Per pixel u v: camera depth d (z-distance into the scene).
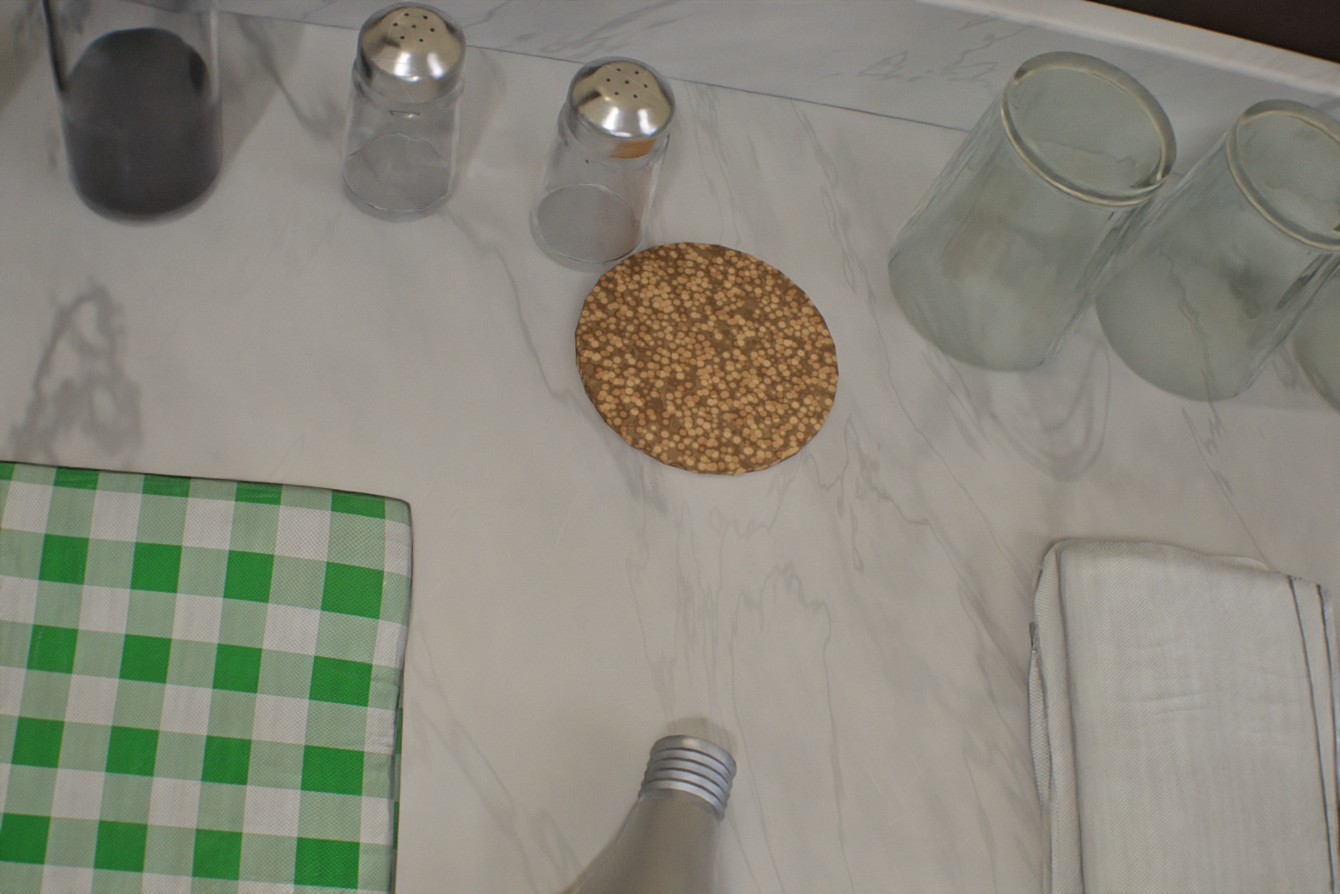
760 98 0.607
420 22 0.485
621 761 0.467
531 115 0.579
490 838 0.447
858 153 0.603
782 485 0.525
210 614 0.457
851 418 0.543
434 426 0.508
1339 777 0.489
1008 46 0.575
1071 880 0.462
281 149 0.549
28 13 0.556
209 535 0.468
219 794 0.432
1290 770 0.484
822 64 0.590
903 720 0.492
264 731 0.444
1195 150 0.621
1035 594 0.522
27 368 0.487
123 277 0.511
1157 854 0.452
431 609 0.478
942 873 0.470
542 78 0.589
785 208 0.582
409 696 0.463
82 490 0.467
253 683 0.450
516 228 0.553
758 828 0.465
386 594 0.472
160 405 0.491
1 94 0.536
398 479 0.496
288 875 0.425
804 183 0.590
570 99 0.491
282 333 0.513
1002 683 0.506
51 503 0.462
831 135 0.605
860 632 0.504
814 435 0.533
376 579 0.473
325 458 0.495
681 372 0.532
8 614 0.442
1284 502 0.566
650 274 0.548
